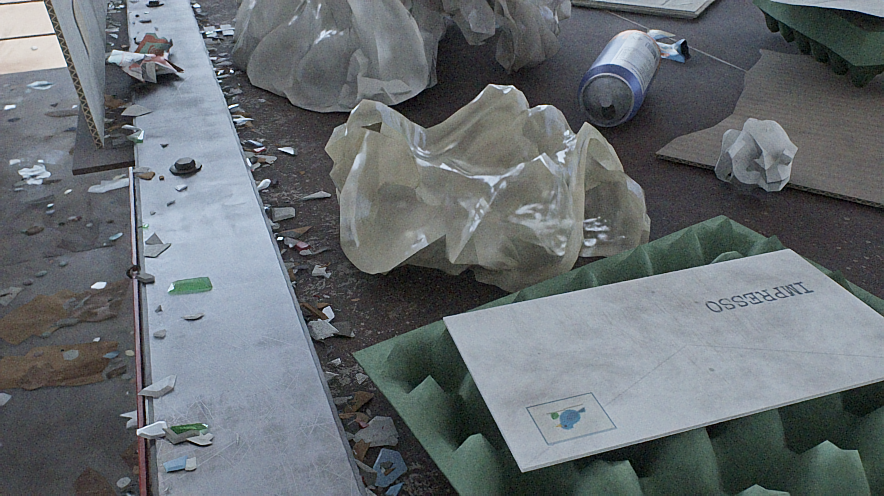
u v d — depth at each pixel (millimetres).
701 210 613
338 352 465
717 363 375
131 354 1771
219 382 392
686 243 499
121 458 1496
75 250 2188
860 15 829
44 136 2932
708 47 994
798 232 580
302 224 605
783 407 382
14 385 1686
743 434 360
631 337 394
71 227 2306
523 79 898
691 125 767
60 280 2053
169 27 996
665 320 406
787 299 421
